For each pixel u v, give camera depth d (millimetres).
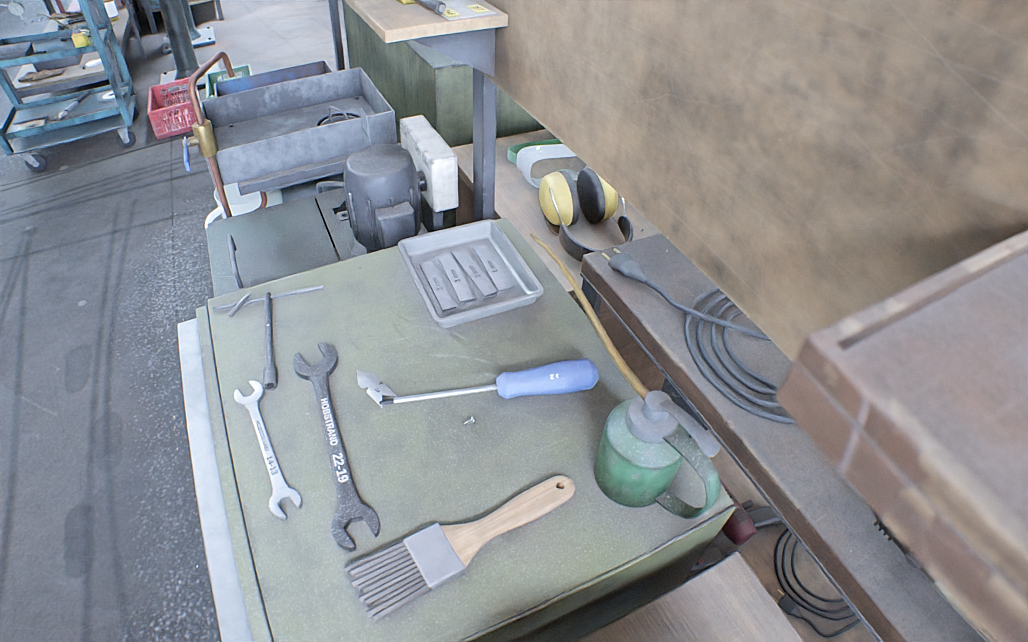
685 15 406
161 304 1877
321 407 573
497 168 1108
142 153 2634
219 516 498
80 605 1159
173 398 1600
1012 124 233
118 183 2436
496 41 705
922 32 256
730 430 583
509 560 477
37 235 2150
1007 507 139
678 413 442
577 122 595
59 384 1608
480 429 571
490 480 531
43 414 1525
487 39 701
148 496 1371
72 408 1548
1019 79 225
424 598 450
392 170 779
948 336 187
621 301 713
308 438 555
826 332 173
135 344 1742
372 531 482
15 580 1187
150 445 1480
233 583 455
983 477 146
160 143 2704
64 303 1864
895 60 274
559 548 486
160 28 4125
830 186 341
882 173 304
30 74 2799
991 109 239
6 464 1400
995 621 129
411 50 1186
